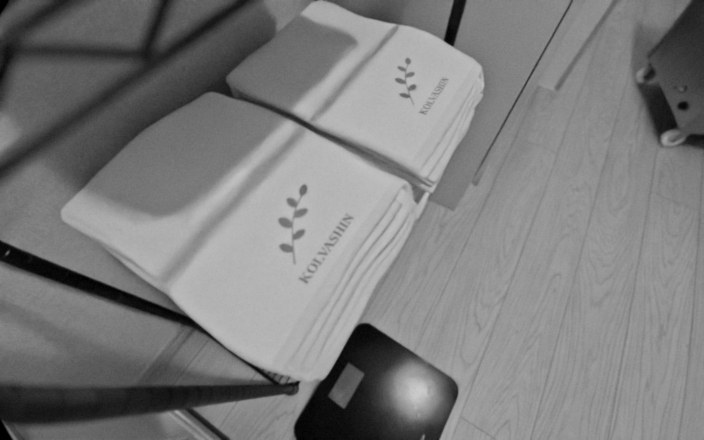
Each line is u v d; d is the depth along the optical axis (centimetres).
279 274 29.7
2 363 41.9
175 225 31.5
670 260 91.7
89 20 33.7
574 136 114.9
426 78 43.4
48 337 46.6
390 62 44.7
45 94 33.4
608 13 100.1
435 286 87.0
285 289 29.0
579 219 98.0
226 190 33.9
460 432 70.7
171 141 37.2
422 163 37.2
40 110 33.6
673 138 109.3
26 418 13.3
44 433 35.8
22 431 33.1
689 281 88.6
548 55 50.8
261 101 43.1
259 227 31.9
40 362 47.3
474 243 93.5
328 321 29.7
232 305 28.7
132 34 38.0
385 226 33.8
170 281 29.6
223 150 36.5
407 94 41.9
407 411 70.5
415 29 47.6
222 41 49.2
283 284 29.2
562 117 119.6
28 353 44.9
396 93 42.0
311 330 28.5
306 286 29.1
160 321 67.8
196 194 33.5
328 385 72.8
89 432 41.7
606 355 78.9
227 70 52.6
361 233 31.9
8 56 7.9
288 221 32.2
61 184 38.8
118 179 34.4
